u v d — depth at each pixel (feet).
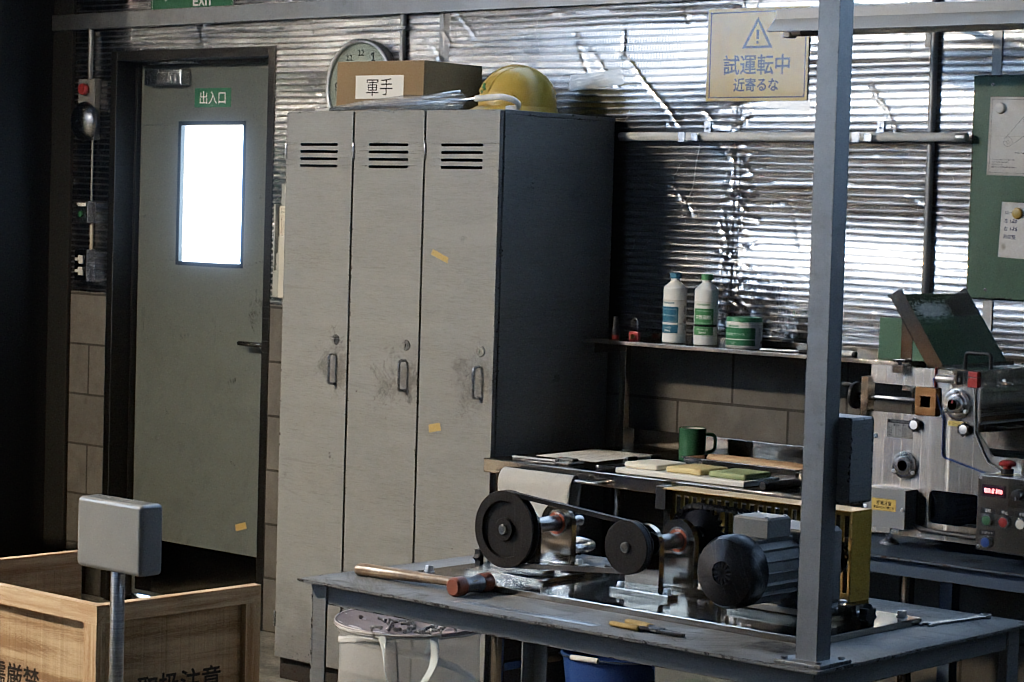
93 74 30.057
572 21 24.757
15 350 30.327
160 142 29.770
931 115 21.806
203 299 29.281
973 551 19.544
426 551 23.735
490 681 22.746
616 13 24.362
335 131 24.487
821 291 12.784
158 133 29.793
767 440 23.202
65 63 30.336
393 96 24.635
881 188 22.273
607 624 13.977
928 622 14.268
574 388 24.021
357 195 24.290
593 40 24.573
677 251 23.897
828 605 12.913
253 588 20.268
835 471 12.889
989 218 21.440
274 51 27.783
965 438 19.224
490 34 25.528
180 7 28.888
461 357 23.365
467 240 23.281
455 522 23.462
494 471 22.544
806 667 12.794
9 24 29.965
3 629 19.938
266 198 27.922
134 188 30.011
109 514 17.188
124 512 17.074
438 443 23.595
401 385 23.922
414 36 26.283
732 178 23.423
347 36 26.987
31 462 30.618
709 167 23.609
